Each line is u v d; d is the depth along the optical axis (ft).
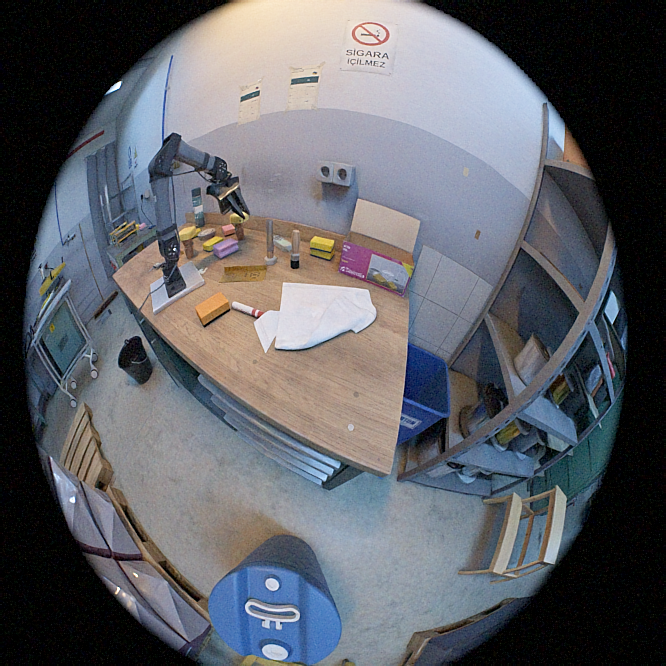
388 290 2.106
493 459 1.864
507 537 1.218
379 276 2.046
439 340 2.788
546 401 1.113
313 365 1.340
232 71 1.026
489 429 1.379
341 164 1.756
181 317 1.446
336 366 1.360
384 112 1.268
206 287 1.759
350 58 0.837
